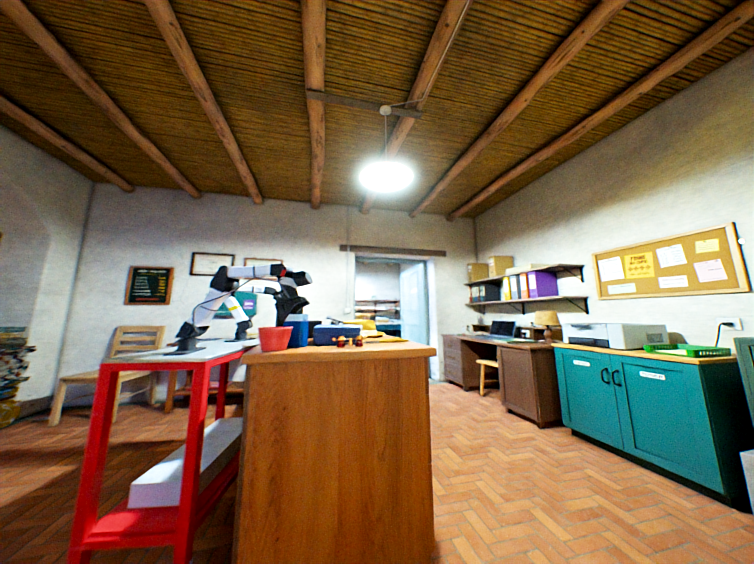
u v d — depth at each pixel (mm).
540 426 1866
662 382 1296
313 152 2127
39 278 2230
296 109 1783
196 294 2756
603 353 1556
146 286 2652
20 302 2174
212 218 2920
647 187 1788
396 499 797
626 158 1917
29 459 1493
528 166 2322
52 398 2348
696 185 1556
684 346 1450
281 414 763
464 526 1008
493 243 3321
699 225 1538
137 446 1637
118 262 2640
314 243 3145
